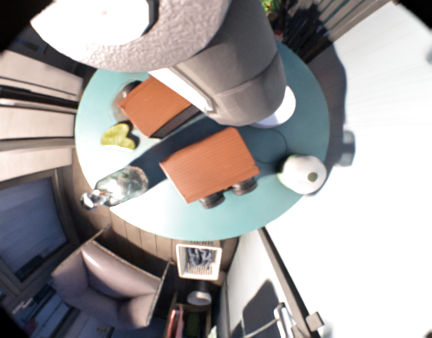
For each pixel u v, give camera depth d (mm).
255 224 310
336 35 215
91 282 715
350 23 145
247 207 297
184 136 253
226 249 1182
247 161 205
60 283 432
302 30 411
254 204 296
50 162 674
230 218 303
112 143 242
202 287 1169
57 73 448
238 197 290
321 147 266
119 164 261
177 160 201
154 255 1191
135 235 1119
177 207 292
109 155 254
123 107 173
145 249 1168
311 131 257
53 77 436
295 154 247
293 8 452
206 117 244
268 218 307
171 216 298
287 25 558
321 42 284
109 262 759
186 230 309
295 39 501
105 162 258
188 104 179
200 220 302
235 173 210
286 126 253
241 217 304
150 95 172
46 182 843
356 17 115
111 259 791
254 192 288
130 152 255
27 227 612
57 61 438
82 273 617
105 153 252
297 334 196
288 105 203
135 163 262
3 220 363
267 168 275
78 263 602
